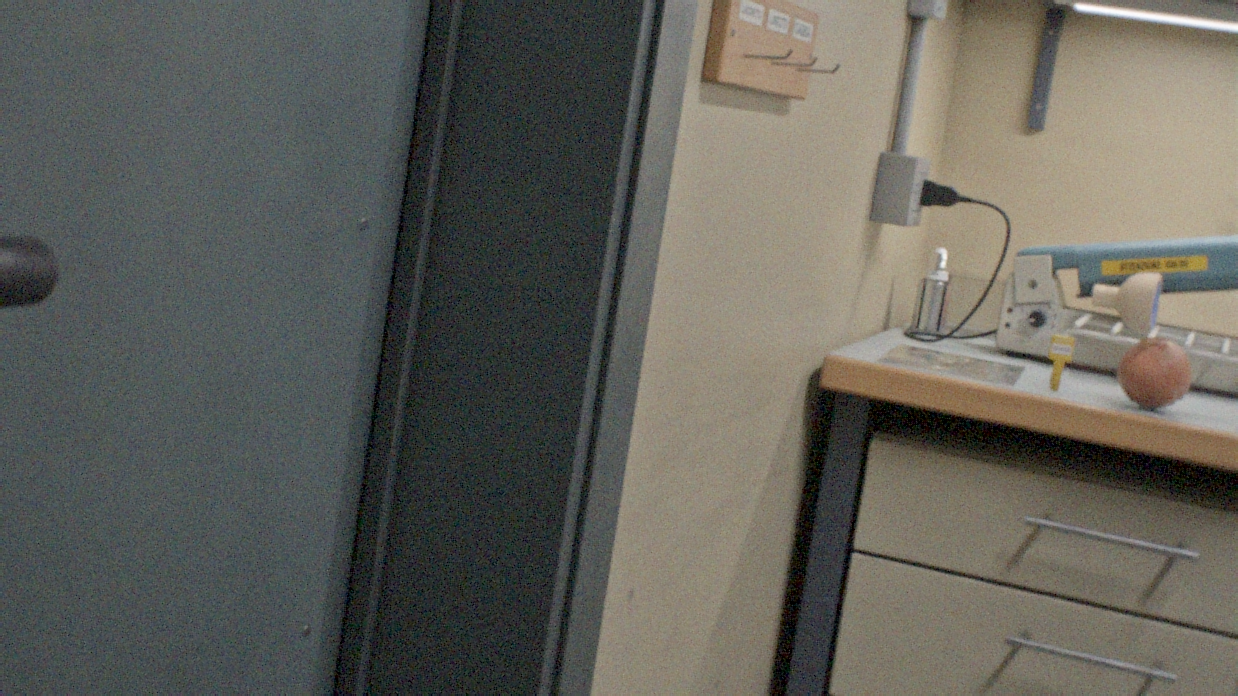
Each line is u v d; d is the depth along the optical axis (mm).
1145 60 2521
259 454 1215
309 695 1349
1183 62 2506
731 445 1765
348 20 1226
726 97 1541
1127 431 1922
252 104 1129
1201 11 2246
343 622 1390
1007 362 2224
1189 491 2013
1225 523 1943
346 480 1352
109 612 1077
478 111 1348
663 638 1654
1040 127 2549
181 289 1090
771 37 1580
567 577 1366
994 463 2020
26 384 964
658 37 1328
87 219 990
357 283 1306
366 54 1258
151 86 1024
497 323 1351
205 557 1171
